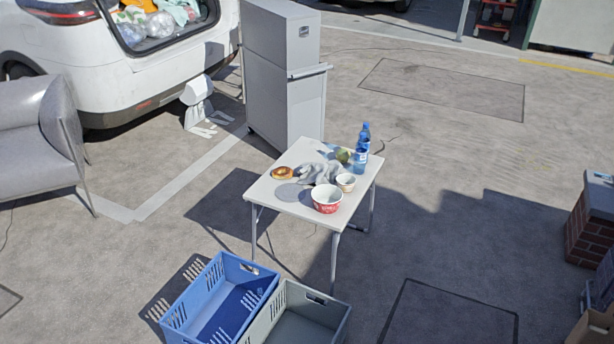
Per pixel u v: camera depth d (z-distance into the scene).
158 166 3.070
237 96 4.067
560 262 2.350
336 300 1.833
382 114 3.806
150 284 2.181
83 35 2.517
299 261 2.333
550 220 2.646
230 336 1.929
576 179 3.021
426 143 3.401
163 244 2.421
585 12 4.867
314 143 2.309
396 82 4.412
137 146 3.292
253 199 1.905
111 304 2.072
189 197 2.780
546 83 4.487
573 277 2.259
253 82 3.088
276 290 1.872
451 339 1.943
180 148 3.277
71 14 2.446
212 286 2.080
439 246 2.444
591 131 3.624
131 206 2.694
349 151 2.148
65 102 2.396
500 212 2.704
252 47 2.925
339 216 1.815
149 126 3.557
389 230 2.550
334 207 1.807
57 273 2.225
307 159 2.177
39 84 2.576
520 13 6.267
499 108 3.954
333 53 5.114
